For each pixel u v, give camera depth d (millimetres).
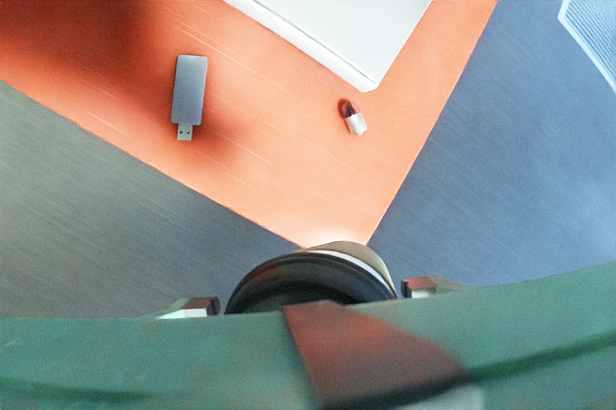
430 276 129
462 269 1467
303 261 117
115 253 1176
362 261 138
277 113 332
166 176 1173
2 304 1108
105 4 283
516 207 1480
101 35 288
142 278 1208
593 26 1441
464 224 1433
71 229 1131
